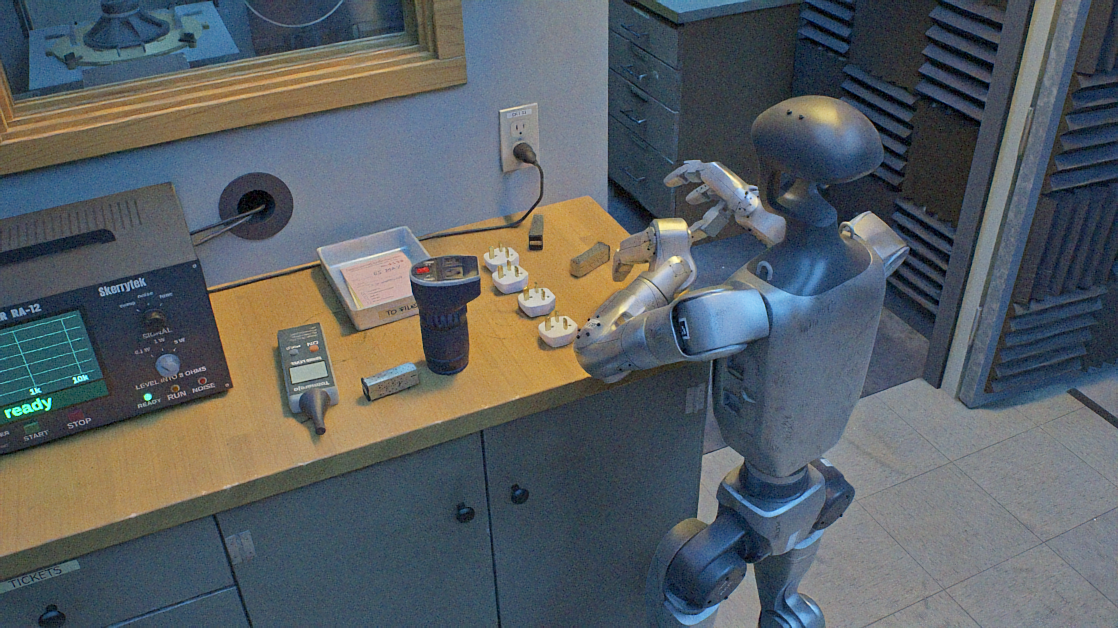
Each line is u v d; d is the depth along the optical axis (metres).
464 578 1.481
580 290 1.523
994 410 2.622
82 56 2.778
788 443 1.210
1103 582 2.131
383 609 1.441
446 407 1.298
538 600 1.586
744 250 3.332
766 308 1.101
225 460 1.223
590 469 1.474
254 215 1.563
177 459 1.226
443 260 1.304
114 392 1.252
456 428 1.294
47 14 3.385
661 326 1.125
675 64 2.957
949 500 2.354
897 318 2.980
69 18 3.422
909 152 2.711
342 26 3.878
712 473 2.455
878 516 2.318
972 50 2.417
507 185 1.704
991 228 2.384
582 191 1.779
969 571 2.172
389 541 1.373
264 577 1.308
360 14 3.895
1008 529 2.270
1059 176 2.224
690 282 1.276
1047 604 2.089
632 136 3.347
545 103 1.652
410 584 1.437
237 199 1.504
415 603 1.464
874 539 2.259
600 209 1.737
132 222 1.296
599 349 1.207
